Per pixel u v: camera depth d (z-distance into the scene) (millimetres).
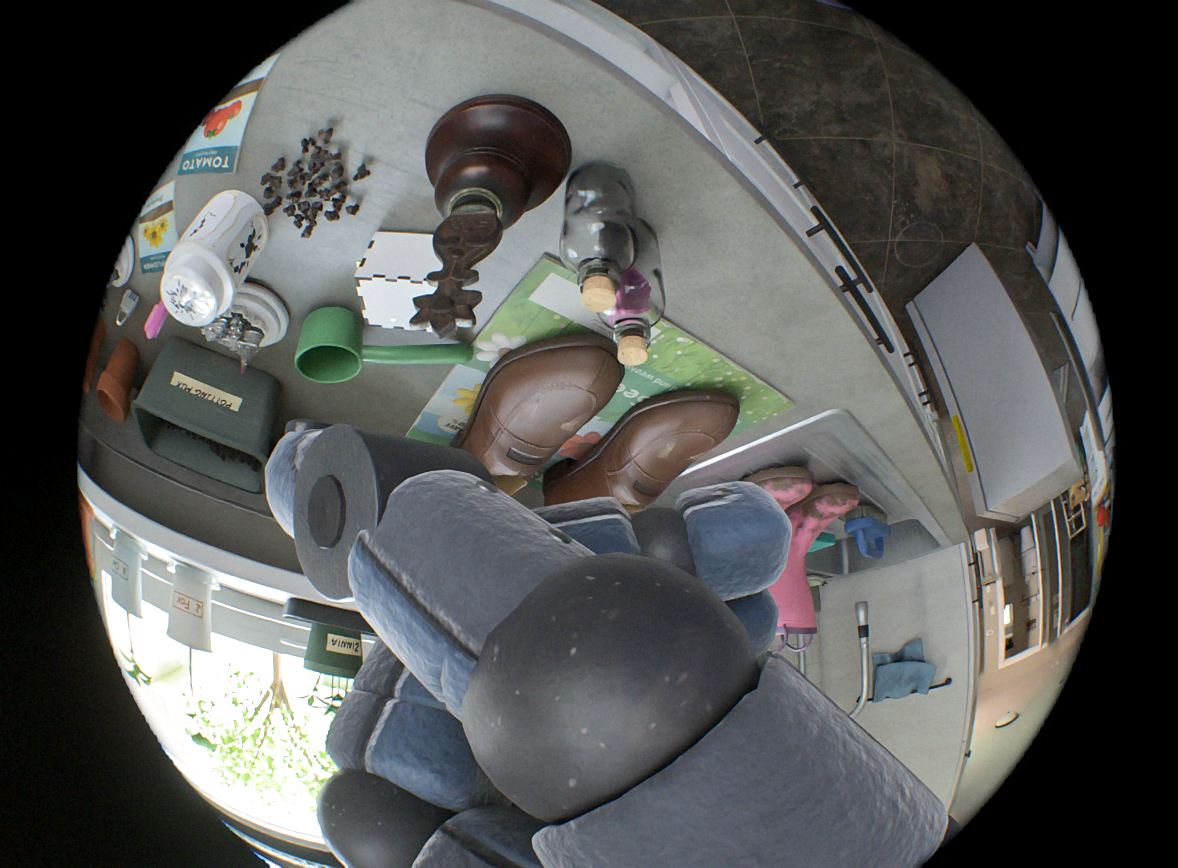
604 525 63
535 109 185
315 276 286
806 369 397
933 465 587
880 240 1175
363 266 243
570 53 157
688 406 415
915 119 701
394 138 195
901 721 1070
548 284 310
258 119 143
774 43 637
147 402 264
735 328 353
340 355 350
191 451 390
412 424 497
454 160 178
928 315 1294
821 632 1444
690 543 63
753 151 571
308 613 398
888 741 1072
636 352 228
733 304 328
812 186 689
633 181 236
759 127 593
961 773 948
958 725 882
